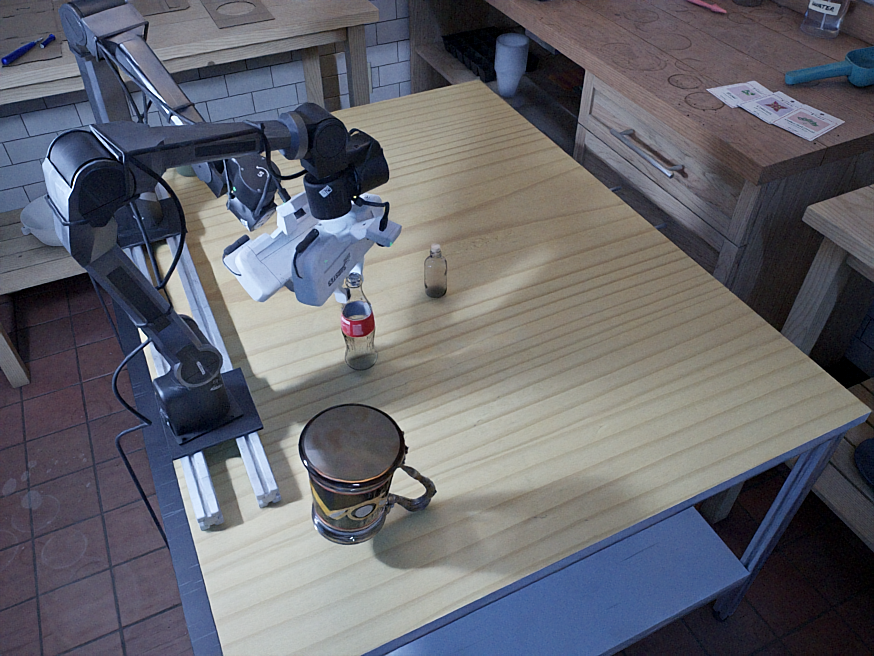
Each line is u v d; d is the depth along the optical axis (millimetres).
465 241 1381
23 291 2363
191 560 906
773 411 1075
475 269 1319
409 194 1499
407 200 1483
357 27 1831
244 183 982
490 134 1680
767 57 1538
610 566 1413
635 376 1127
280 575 888
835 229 1134
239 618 849
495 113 1755
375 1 2392
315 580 883
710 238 1418
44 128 2189
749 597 1602
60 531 1725
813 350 1800
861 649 1520
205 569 894
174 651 1520
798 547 1691
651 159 1443
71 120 2209
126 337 1197
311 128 858
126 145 726
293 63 2402
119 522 1742
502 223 1423
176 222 1366
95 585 1626
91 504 1779
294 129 844
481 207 1464
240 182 989
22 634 1546
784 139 1285
